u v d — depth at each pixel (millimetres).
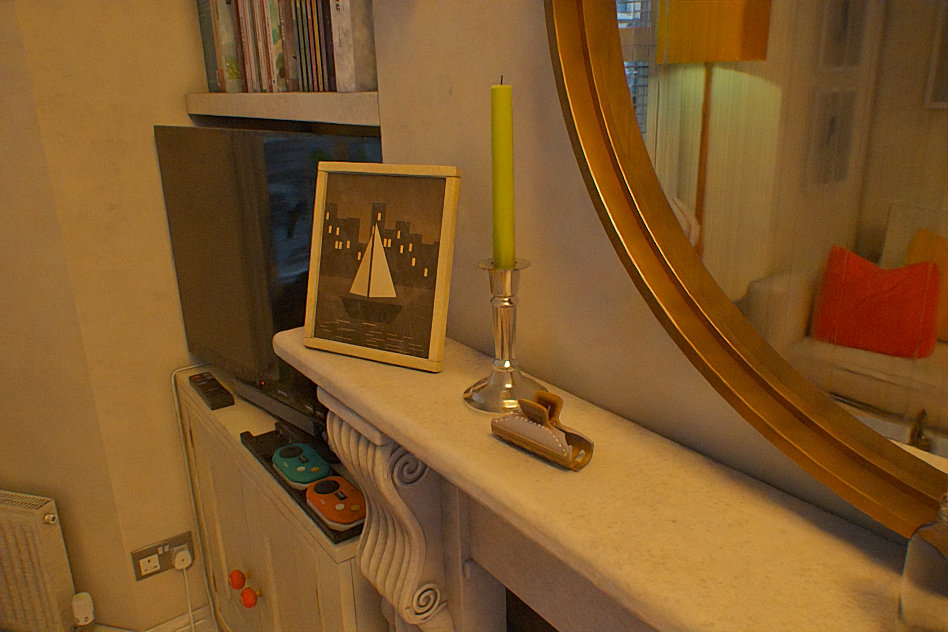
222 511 1700
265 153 1279
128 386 1729
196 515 1903
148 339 1731
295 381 1395
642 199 596
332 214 859
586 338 711
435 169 781
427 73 843
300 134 1187
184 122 1667
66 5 1486
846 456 484
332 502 1150
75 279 1610
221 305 1553
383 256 823
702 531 506
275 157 1258
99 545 1835
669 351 628
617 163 598
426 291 795
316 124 1816
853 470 473
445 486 825
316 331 874
